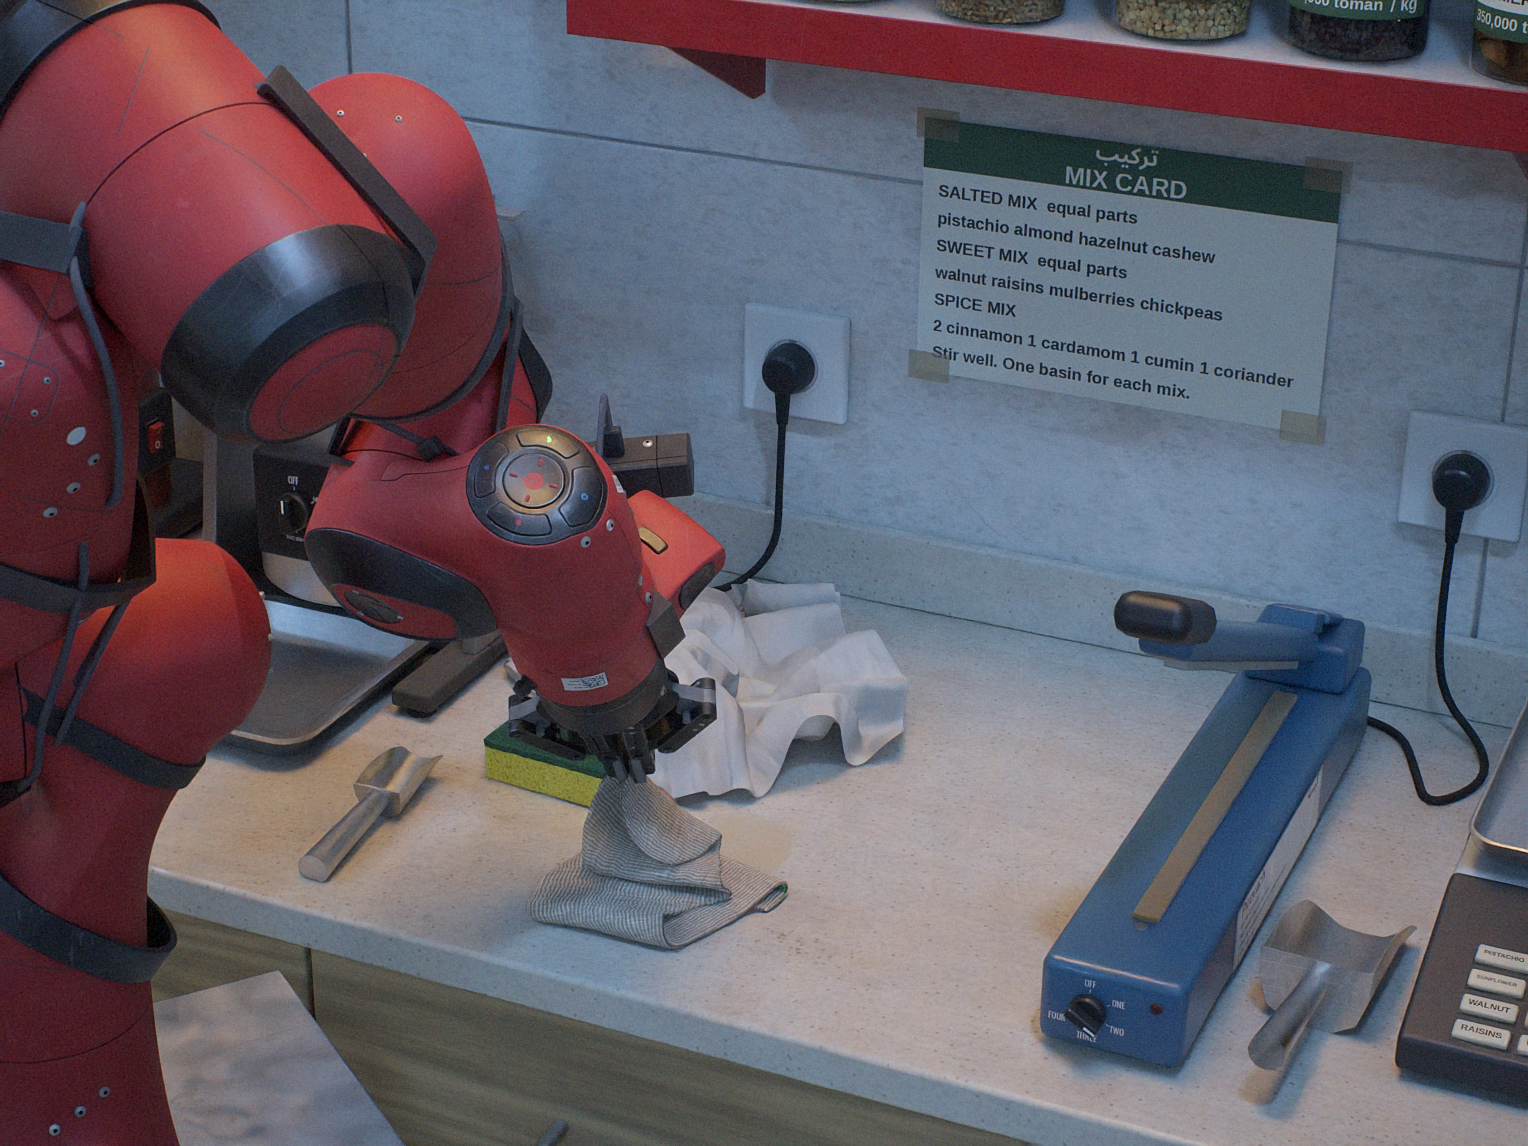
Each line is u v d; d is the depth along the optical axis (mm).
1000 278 2023
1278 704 1865
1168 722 1983
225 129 1105
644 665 1561
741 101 2059
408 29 2153
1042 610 2098
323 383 1103
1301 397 1962
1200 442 2010
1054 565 2081
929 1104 1596
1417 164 1871
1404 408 1937
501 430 1497
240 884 1766
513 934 1717
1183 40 1758
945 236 2028
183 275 1089
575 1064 1725
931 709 1996
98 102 1109
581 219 2153
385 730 1957
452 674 1988
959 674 2047
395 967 1728
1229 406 1987
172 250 1090
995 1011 1647
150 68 1114
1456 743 1959
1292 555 2014
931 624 2123
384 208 1150
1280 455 1988
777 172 2068
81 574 1215
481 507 1429
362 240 1110
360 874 1779
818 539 2156
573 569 1442
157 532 2198
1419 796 1885
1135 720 1985
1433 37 1773
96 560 1227
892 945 1711
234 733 1899
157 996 1855
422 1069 1780
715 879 1736
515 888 1766
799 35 1807
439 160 1194
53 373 1122
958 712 1992
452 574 1466
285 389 1096
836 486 2148
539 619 1477
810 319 2089
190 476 2277
